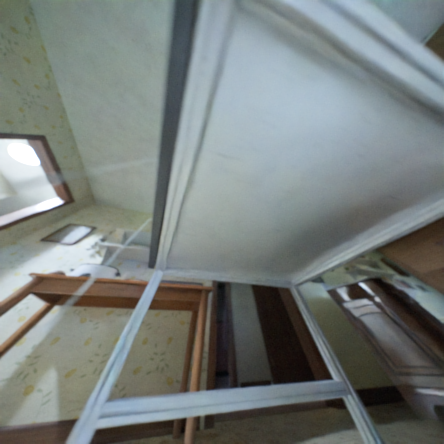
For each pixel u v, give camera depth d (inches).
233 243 24.72
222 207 18.82
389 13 42.59
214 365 38.73
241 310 92.41
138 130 62.37
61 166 62.20
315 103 11.34
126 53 46.80
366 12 7.56
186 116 10.57
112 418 13.54
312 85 10.59
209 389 34.60
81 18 41.86
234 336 78.49
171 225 18.96
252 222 21.04
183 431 28.59
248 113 11.69
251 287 110.57
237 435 26.84
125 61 48.03
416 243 22.64
